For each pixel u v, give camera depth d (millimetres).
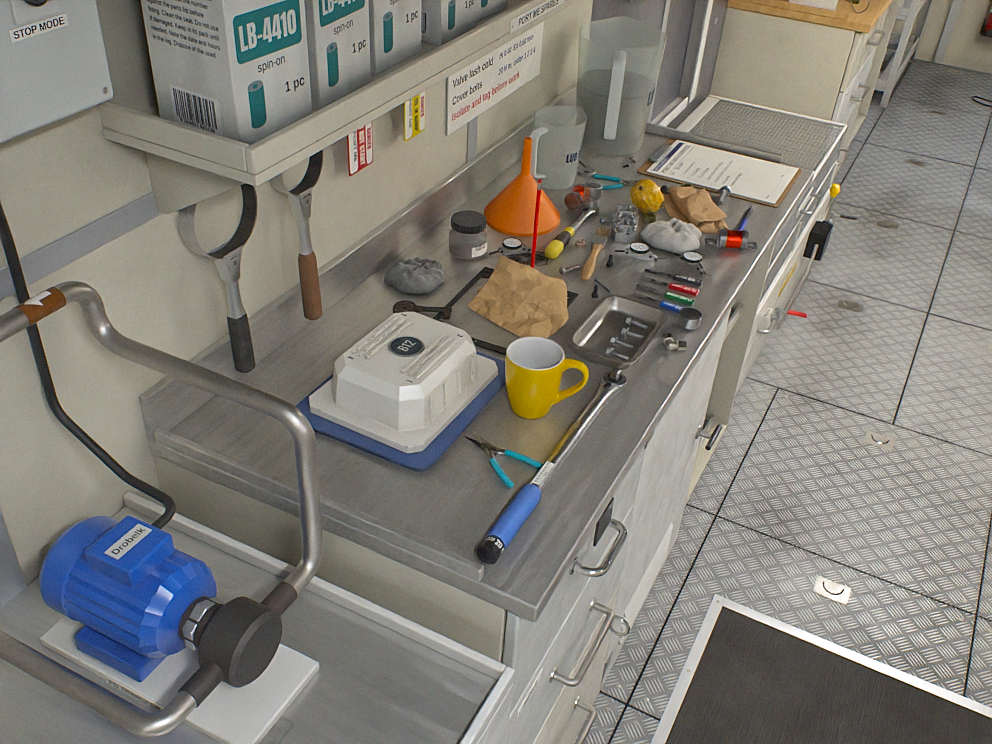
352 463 1387
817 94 3549
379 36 1328
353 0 1234
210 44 1058
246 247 1465
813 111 3586
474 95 1966
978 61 5630
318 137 1162
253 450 1398
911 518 2642
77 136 1126
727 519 2593
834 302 3517
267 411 1080
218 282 1433
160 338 1360
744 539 2537
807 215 3272
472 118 1990
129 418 1356
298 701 1167
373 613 1255
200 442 1405
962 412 3036
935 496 2719
